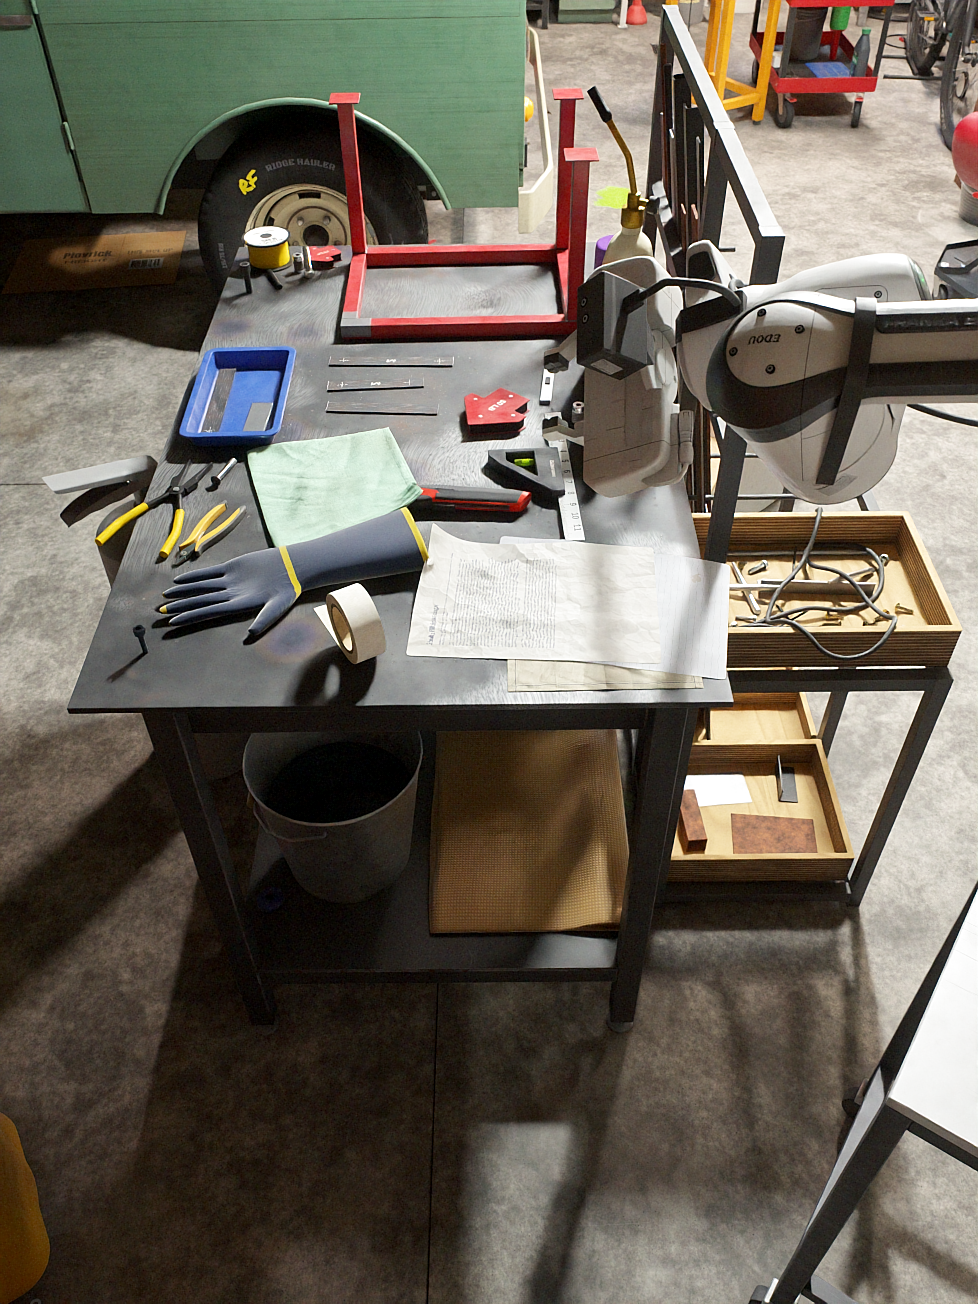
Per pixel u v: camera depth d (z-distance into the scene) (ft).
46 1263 5.276
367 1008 6.283
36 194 10.281
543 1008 6.269
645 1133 5.753
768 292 2.683
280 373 5.655
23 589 8.981
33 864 7.028
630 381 2.931
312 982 5.766
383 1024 6.212
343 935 5.831
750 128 16.408
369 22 9.263
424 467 5.048
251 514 4.808
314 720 4.549
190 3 9.158
